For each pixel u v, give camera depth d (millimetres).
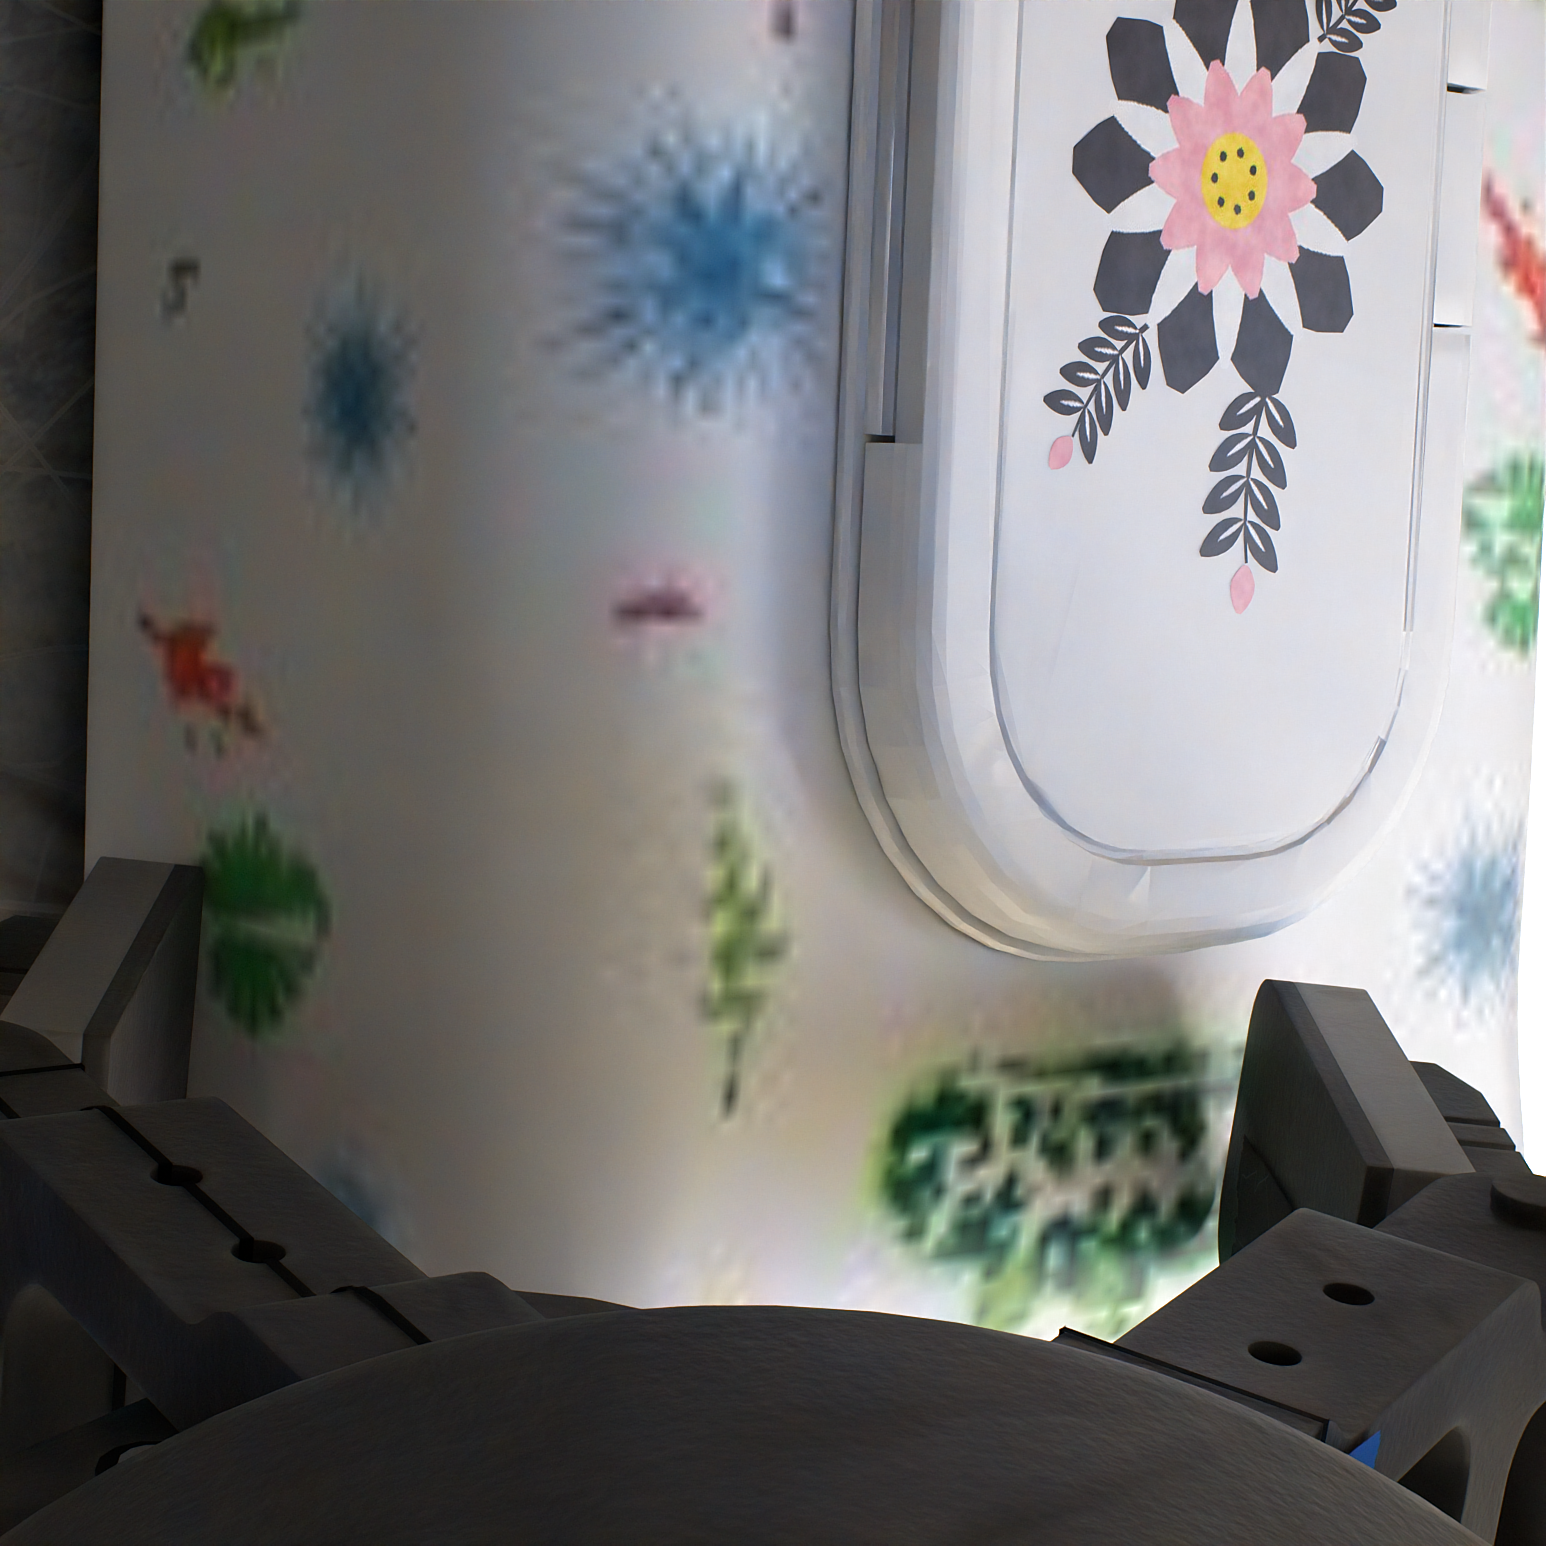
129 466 227
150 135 223
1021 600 201
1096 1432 91
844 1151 205
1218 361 210
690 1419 89
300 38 207
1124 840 209
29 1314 154
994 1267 214
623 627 192
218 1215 146
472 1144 197
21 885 239
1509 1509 178
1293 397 214
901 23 195
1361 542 220
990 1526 84
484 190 192
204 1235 145
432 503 197
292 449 209
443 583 196
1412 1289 154
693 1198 197
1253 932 218
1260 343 212
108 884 210
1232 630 213
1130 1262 223
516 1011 195
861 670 199
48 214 235
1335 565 219
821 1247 204
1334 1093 198
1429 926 239
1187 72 205
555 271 191
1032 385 200
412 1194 200
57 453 237
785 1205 202
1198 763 212
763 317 194
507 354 192
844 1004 204
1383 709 223
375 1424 91
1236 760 214
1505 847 244
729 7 191
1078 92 200
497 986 195
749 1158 200
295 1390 96
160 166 222
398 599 200
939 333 194
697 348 192
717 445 193
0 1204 153
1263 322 212
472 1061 197
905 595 196
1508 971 247
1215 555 211
